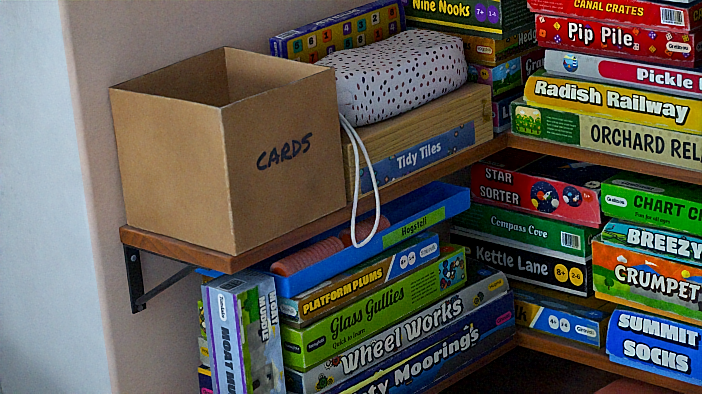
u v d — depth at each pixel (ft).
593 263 8.033
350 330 7.502
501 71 8.103
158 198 7.194
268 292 7.179
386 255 7.629
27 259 7.688
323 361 7.419
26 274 7.729
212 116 6.809
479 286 8.134
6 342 8.011
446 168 7.866
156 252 7.267
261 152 6.972
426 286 7.843
